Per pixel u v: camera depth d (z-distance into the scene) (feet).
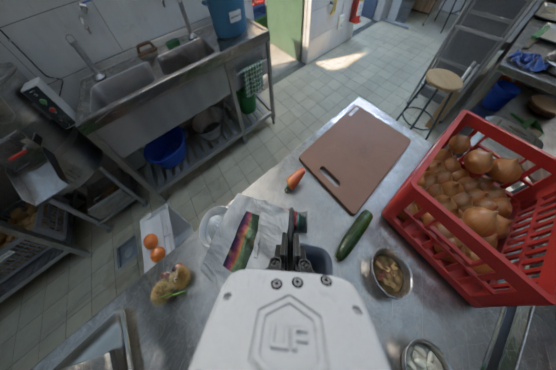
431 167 1.878
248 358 0.226
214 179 5.757
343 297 0.316
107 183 5.170
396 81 7.820
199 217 5.089
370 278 1.535
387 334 1.332
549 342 1.220
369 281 1.524
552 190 1.420
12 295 4.322
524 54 3.287
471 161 1.624
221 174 5.841
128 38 4.282
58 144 3.363
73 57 3.833
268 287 0.335
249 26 4.916
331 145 2.310
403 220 1.734
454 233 1.222
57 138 3.342
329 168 2.123
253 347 0.240
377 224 1.774
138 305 1.557
